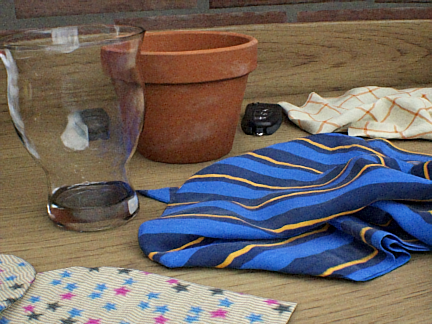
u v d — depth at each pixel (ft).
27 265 1.024
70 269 1.017
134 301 0.919
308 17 2.372
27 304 0.906
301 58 2.202
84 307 0.902
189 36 1.698
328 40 2.201
